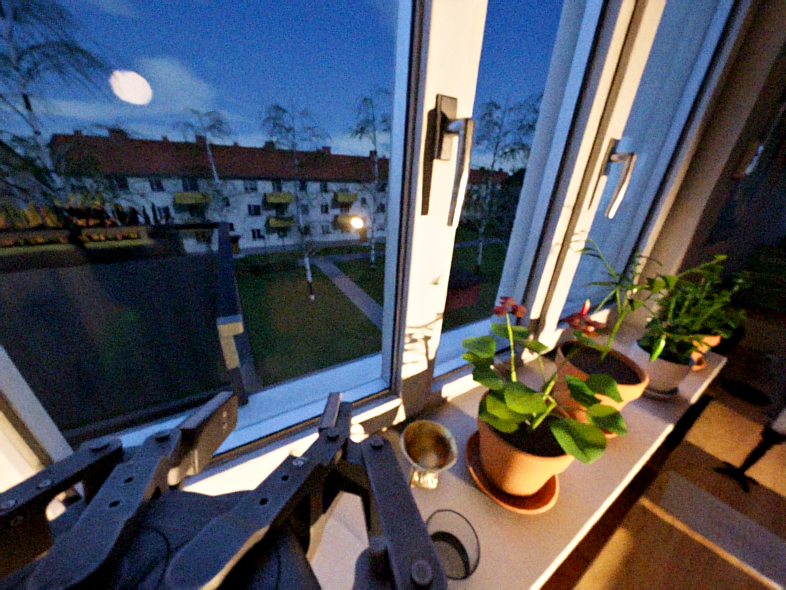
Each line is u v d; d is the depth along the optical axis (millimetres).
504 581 353
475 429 570
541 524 415
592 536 1096
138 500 72
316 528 90
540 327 720
